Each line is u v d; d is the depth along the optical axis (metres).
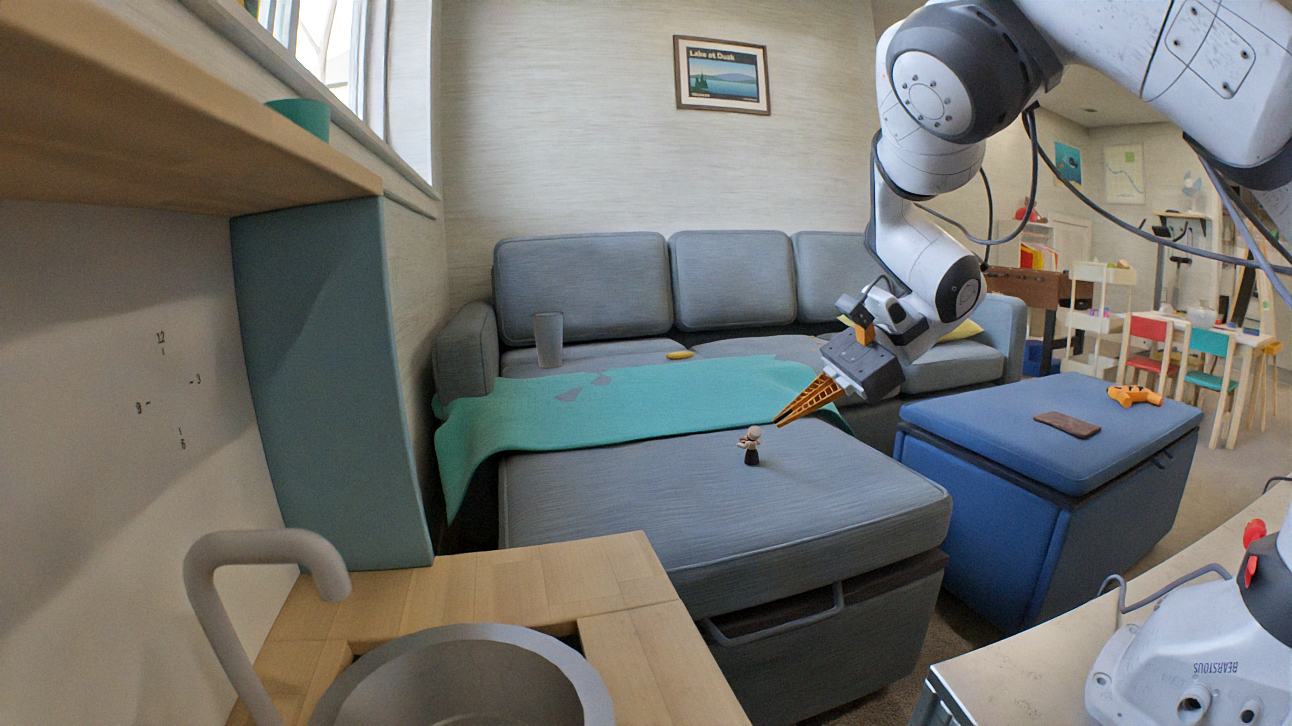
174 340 0.216
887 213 0.615
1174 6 0.117
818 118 2.080
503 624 0.303
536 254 1.655
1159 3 0.123
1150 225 3.028
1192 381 1.429
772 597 0.549
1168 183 2.746
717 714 0.229
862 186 2.205
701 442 0.828
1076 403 0.961
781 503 0.624
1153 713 0.174
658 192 1.987
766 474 0.703
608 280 1.716
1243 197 3.407
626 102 1.875
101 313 0.154
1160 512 0.798
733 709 0.232
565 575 0.361
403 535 0.357
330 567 0.183
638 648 0.284
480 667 0.286
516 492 0.691
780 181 2.101
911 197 0.502
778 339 1.704
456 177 1.786
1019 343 1.486
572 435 0.869
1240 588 0.152
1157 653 0.185
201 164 0.142
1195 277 2.651
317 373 0.317
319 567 0.180
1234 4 0.087
